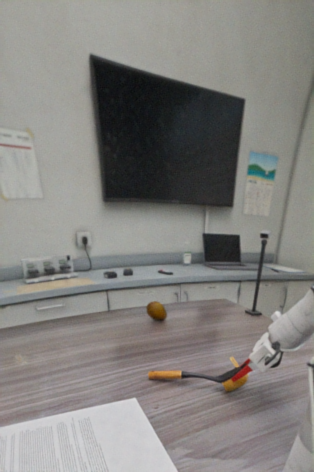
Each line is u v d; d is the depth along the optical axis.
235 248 1.981
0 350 0.950
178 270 1.737
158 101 1.345
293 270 2.009
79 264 1.728
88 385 0.747
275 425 0.619
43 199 1.445
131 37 1.242
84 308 1.444
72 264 1.593
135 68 1.249
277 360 0.569
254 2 1.363
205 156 1.584
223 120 1.509
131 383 0.756
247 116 1.607
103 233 1.691
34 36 1.133
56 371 0.812
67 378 0.778
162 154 1.490
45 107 1.242
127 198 1.561
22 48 1.135
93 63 1.187
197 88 1.382
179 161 1.546
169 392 0.721
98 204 1.577
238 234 1.952
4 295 1.250
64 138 1.329
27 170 1.339
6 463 0.515
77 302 1.409
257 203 1.970
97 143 1.395
